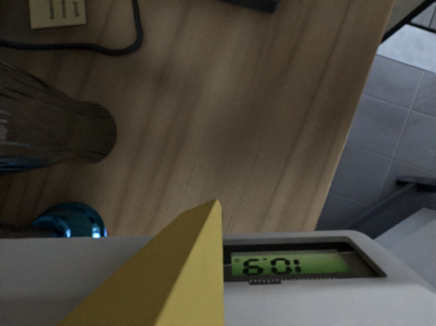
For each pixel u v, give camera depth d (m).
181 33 0.304
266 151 0.304
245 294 0.061
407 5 0.797
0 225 0.192
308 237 0.085
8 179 0.317
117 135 0.310
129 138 0.310
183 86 0.306
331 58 0.298
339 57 0.298
